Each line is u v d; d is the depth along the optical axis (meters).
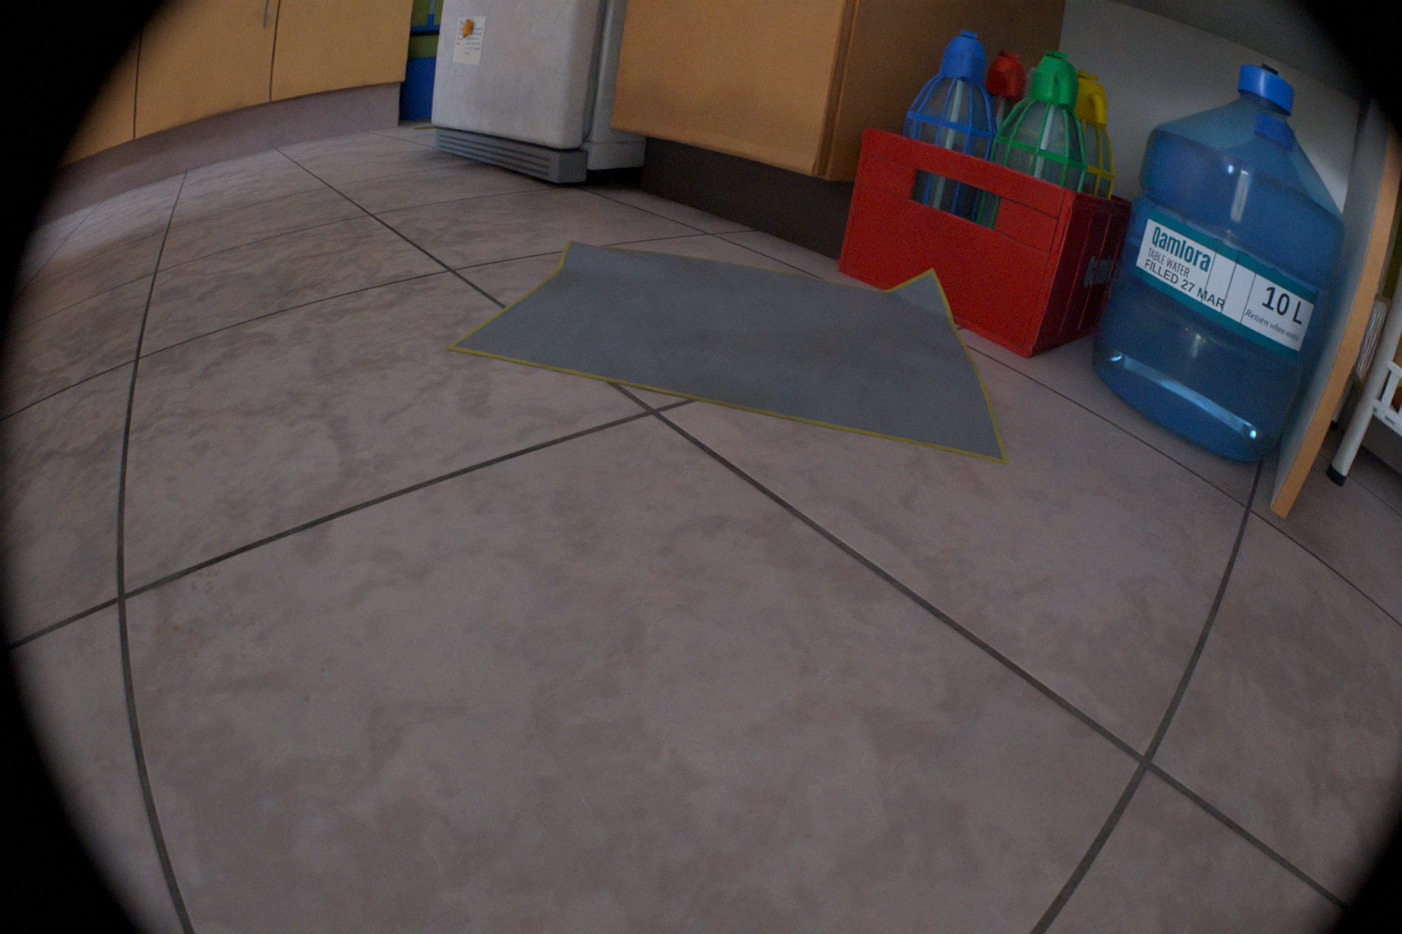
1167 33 0.715
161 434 0.323
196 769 0.167
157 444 0.314
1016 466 0.428
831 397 0.466
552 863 0.181
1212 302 0.447
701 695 0.248
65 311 0.481
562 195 0.929
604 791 0.208
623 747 0.224
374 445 0.349
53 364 0.376
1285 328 0.420
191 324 0.462
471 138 1.123
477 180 1.007
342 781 0.186
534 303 0.543
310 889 0.149
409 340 0.465
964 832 0.207
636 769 0.217
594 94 0.901
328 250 0.647
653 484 0.356
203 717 0.186
